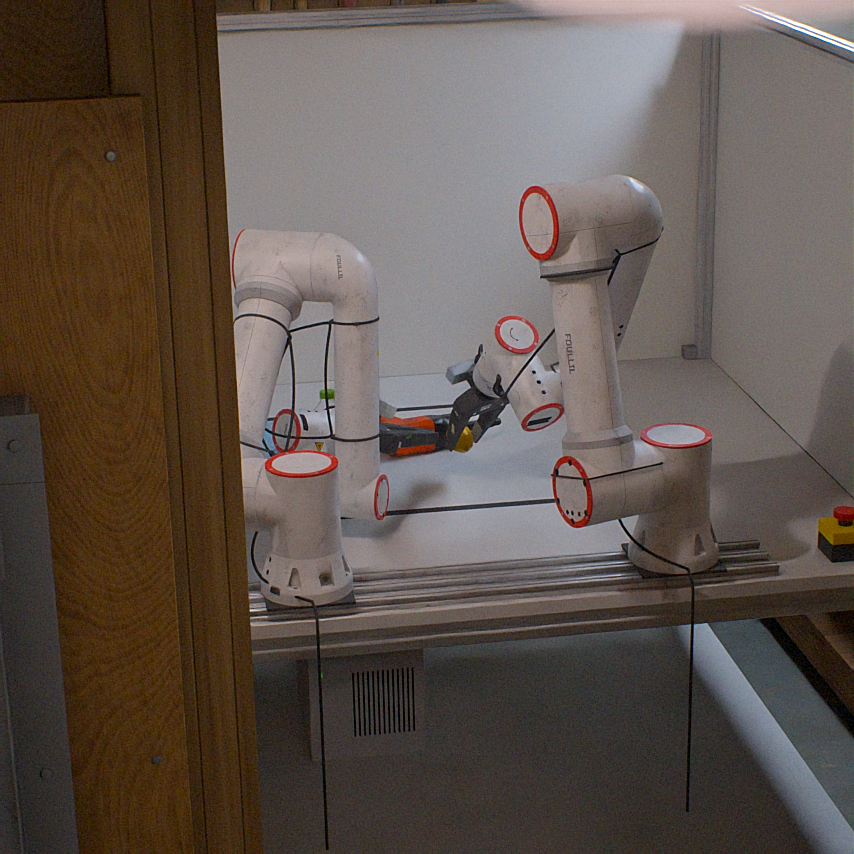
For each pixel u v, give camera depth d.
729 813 3.667
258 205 4.072
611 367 3.039
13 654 1.721
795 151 3.675
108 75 1.787
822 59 3.499
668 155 4.180
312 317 4.170
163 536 1.812
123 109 1.678
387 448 3.439
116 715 1.864
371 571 3.186
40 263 1.710
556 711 4.070
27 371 1.739
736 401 4.031
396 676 3.859
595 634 4.418
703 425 3.894
